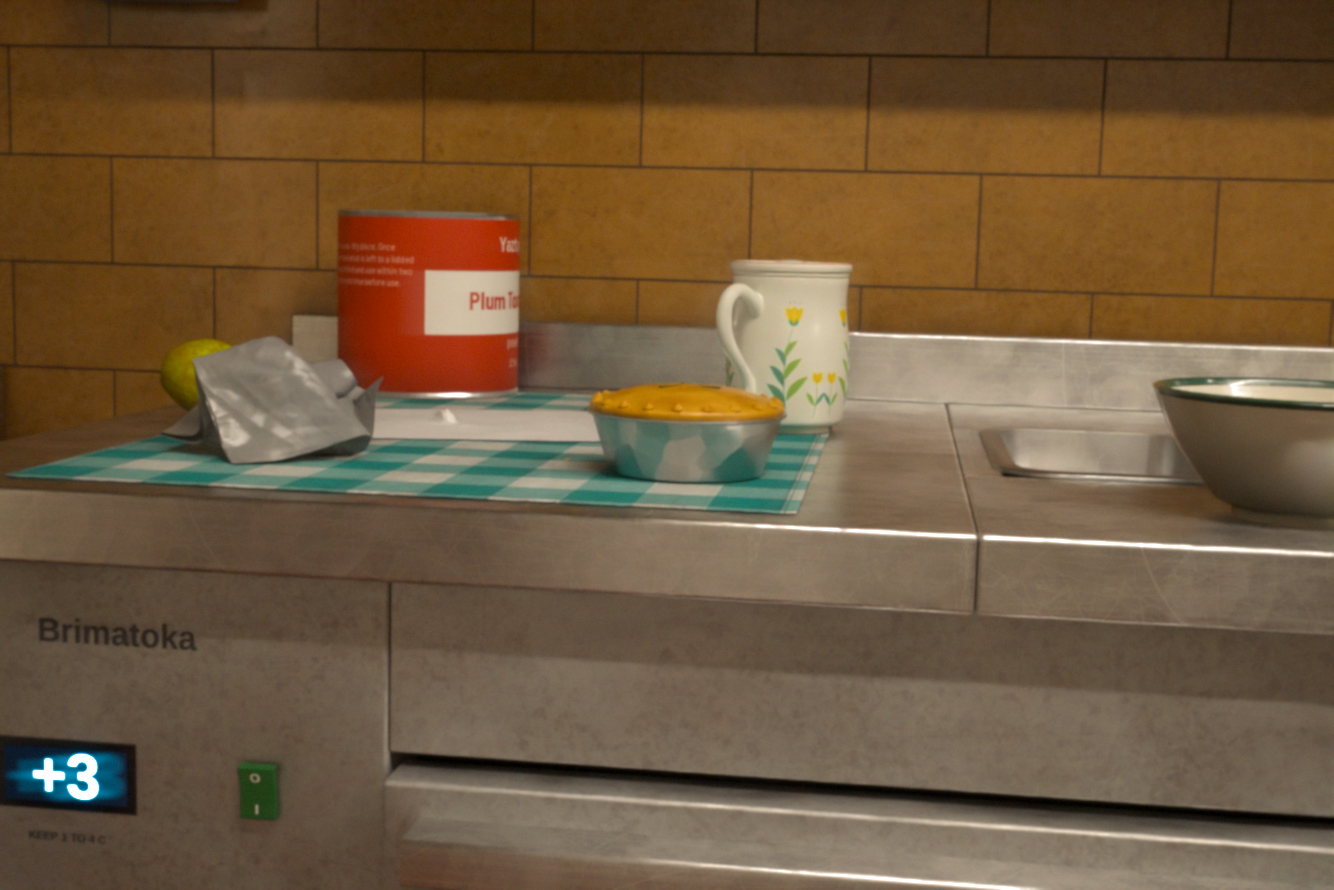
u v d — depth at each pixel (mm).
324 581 882
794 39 1479
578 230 1525
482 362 1397
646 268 1521
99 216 1587
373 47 1531
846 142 1483
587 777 881
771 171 1495
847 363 1207
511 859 827
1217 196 1445
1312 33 1419
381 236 1369
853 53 1473
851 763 854
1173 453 1239
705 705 861
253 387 993
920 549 815
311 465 976
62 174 1587
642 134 1507
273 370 992
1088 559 804
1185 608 800
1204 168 1444
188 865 912
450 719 881
